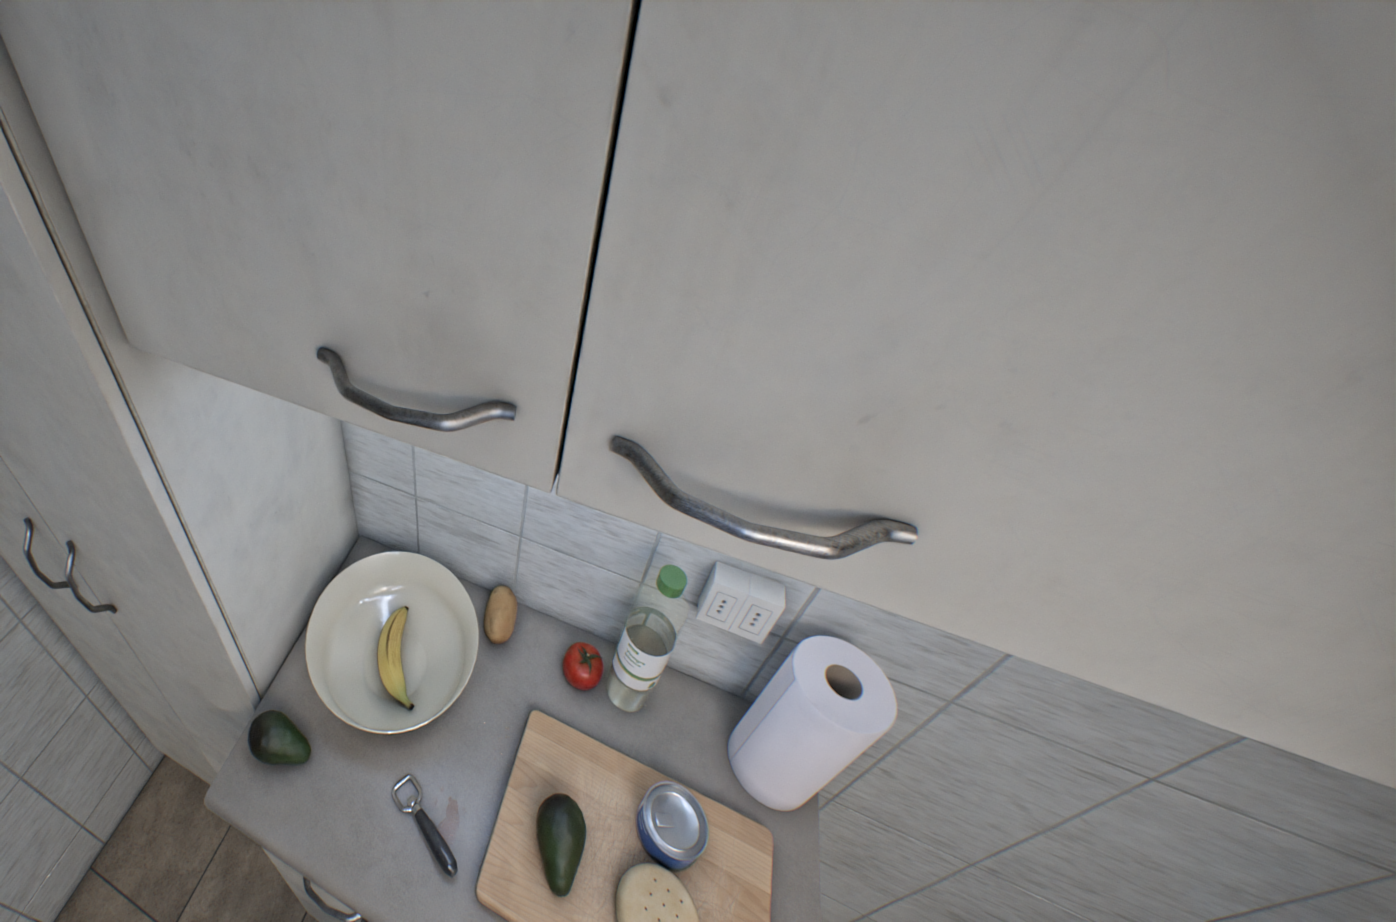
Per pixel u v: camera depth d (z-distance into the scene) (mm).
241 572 782
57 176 428
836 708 642
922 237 213
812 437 276
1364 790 547
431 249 313
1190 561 234
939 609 299
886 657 713
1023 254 203
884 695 649
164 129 351
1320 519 208
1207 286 187
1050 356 216
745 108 215
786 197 225
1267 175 168
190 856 1616
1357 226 166
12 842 1343
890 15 184
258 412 728
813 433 275
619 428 325
